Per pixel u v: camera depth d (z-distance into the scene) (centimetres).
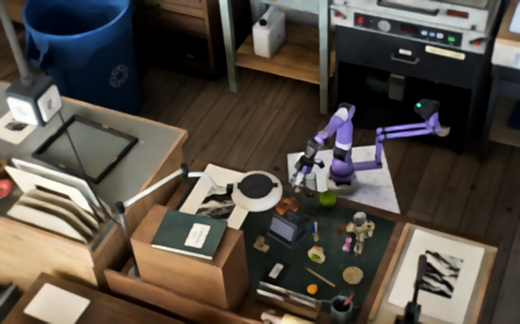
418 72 423.5
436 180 441.5
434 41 402.7
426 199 432.0
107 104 471.9
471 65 406.0
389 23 406.2
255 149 468.8
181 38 533.4
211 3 474.4
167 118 493.7
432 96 479.1
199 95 507.5
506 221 417.4
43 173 305.1
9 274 345.1
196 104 501.4
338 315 285.9
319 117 485.0
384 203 354.9
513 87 402.3
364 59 433.0
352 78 482.0
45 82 234.9
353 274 305.9
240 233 280.3
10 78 533.0
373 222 317.9
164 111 498.6
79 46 435.3
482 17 381.7
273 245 321.0
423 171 447.1
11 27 219.5
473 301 292.3
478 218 420.1
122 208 284.8
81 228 306.2
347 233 322.9
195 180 350.0
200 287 284.8
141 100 498.1
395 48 419.0
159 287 296.5
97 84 459.0
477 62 403.2
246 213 331.2
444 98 477.1
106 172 334.2
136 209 330.0
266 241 322.7
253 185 302.8
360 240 312.3
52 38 430.7
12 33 220.6
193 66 510.8
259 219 331.4
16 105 234.0
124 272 316.3
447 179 442.0
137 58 534.0
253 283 308.2
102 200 312.6
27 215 307.8
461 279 299.5
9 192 330.3
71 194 299.0
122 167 337.7
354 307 296.7
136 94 487.5
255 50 491.7
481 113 477.9
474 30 389.6
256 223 329.9
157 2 484.6
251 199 299.2
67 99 372.7
